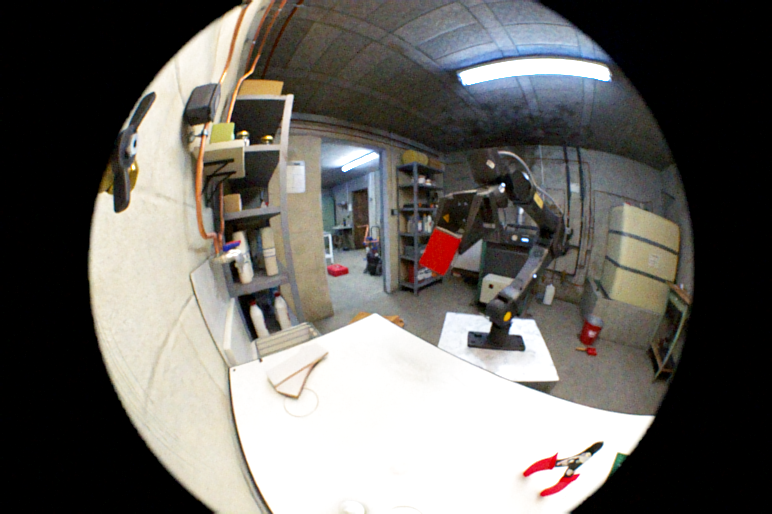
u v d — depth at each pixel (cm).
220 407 16.4
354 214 568.5
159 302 10.5
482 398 26.5
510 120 135.8
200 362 17.6
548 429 14.9
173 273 16.4
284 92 89.3
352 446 19.1
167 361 8.3
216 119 32.3
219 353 29.1
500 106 114.7
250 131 73.0
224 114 38.1
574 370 85.6
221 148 25.8
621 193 93.4
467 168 275.1
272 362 35.6
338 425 22.8
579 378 75.7
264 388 27.5
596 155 108.2
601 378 61.5
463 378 32.4
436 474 13.8
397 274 271.1
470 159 32.3
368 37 48.3
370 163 367.3
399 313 212.9
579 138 105.2
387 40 52.1
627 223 73.1
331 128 158.1
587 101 42.4
